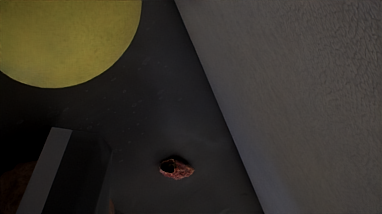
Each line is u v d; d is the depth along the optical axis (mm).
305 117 297
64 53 343
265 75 323
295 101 297
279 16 243
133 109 535
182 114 571
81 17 338
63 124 507
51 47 340
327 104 252
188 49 515
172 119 569
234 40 343
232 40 347
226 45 371
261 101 372
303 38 231
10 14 335
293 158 384
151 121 557
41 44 339
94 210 113
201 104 574
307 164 356
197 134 603
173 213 684
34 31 336
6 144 493
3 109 466
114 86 505
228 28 339
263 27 273
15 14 334
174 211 682
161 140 583
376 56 180
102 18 344
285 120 342
